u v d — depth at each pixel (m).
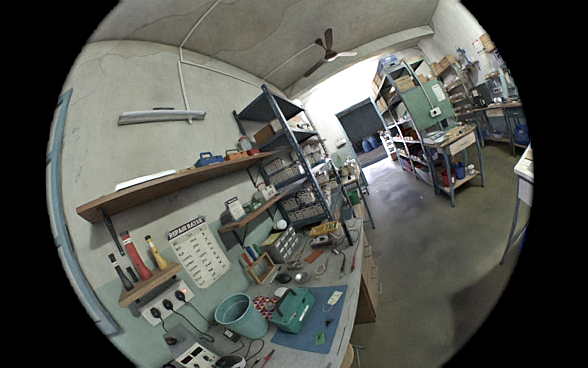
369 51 1.940
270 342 0.292
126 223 0.344
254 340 0.310
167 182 0.443
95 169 0.247
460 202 0.973
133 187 0.305
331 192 1.639
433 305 0.394
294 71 2.343
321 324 0.321
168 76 0.711
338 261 0.632
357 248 0.651
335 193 1.522
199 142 0.846
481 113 0.995
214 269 0.613
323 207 1.078
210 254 0.638
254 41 1.303
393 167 3.800
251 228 0.945
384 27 1.381
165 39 0.622
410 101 1.407
